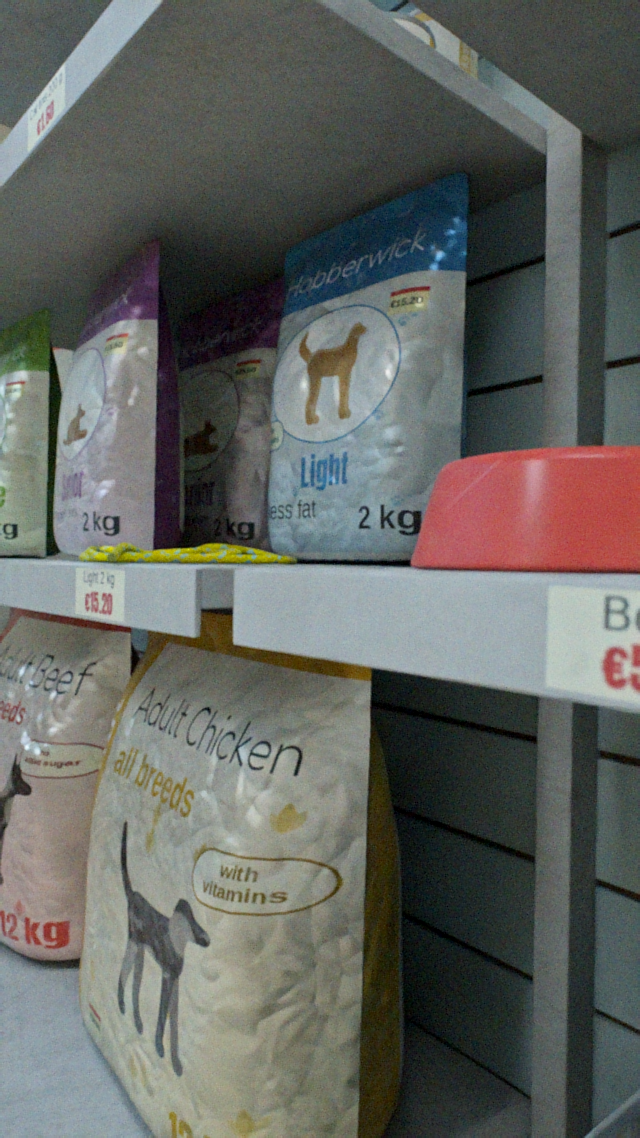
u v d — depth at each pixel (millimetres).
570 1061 549
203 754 545
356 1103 498
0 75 939
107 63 447
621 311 556
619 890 560
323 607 293
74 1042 671
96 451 682
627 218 553
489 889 643
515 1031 623
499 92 641
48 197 642
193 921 497
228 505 759
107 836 615
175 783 560
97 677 786
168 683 649
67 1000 735
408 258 560
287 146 558
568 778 545
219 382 788
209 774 530
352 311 591
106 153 571
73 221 687
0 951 824
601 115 514
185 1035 499
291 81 482
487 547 292
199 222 685
